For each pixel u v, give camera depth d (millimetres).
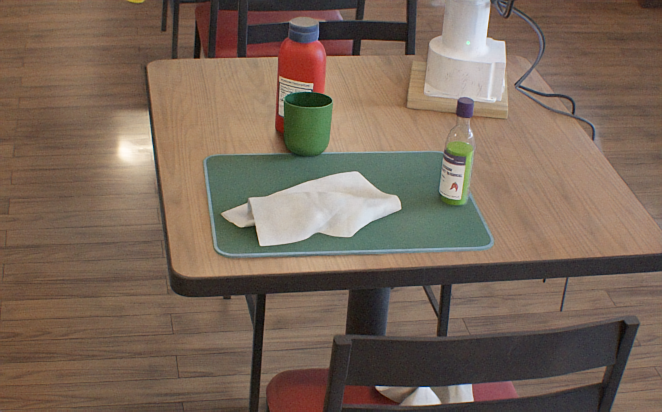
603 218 1876
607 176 1999
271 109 2139
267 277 1683
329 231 1775
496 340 1451
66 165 3476
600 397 1577
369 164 1973
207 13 3349
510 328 2907
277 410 1906
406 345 1436
